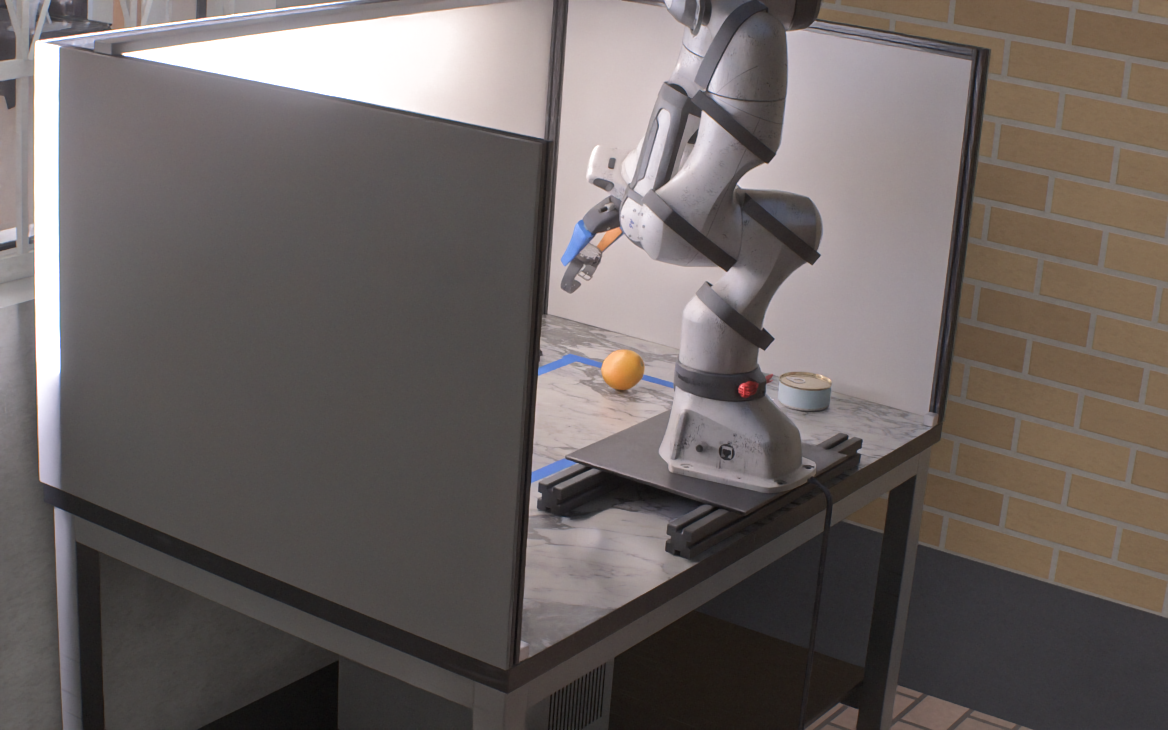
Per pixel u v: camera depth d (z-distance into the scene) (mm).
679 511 2704
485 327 2120
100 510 2586
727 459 2702
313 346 2276
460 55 3192
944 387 3105
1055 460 3479
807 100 3148
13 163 5041
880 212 3118
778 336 3281
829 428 3069
